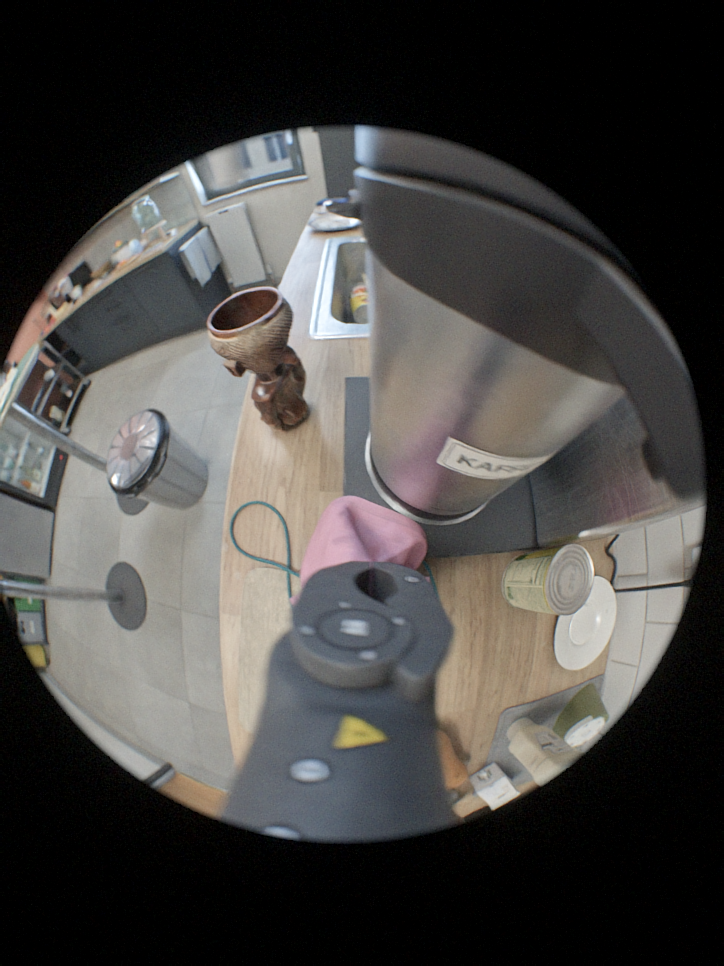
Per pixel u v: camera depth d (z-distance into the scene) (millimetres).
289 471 363
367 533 304
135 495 913
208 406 1537
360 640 80
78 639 1098
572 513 212
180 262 1138
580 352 52
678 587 125
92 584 1234
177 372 1684
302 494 352
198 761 834
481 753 210
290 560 327
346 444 344
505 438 115
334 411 385
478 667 263
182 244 1074
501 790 142
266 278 1846
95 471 1508
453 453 149
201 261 1259
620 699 150
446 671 267
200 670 1061
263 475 364
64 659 1026
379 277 91
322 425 380
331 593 115
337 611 99
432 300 75
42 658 940
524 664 253
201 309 1552
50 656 1018
